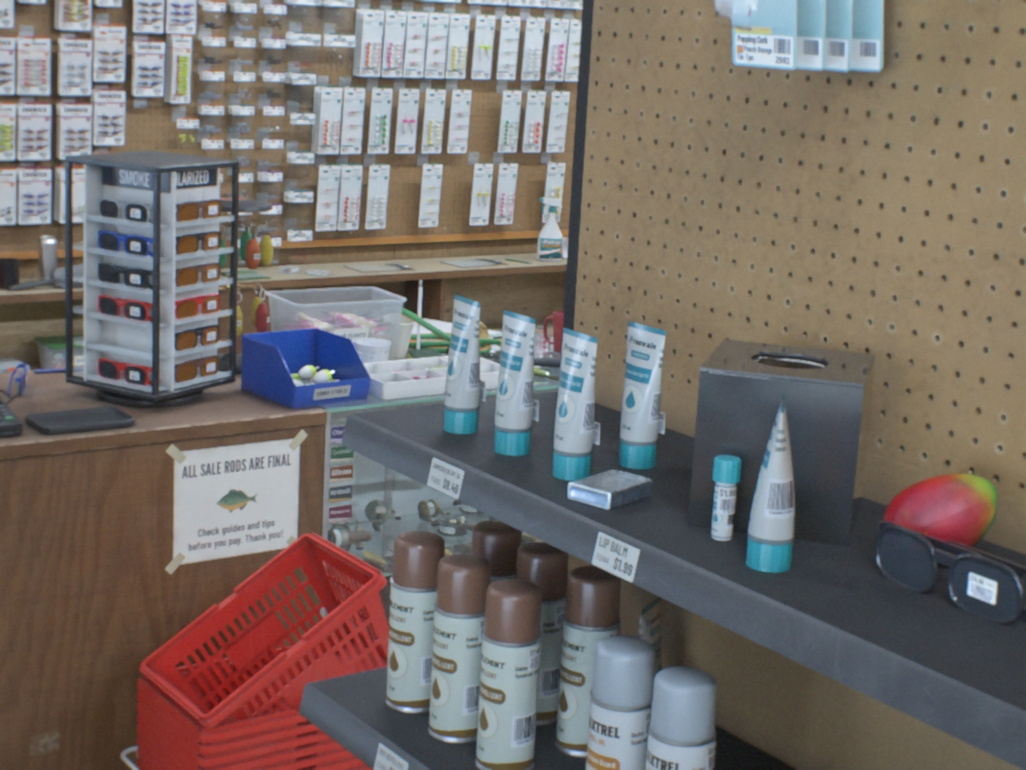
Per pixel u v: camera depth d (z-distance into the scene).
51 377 3.733
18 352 6.260
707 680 1.353
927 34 1.412
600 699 1.414
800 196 1.547
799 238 1.552
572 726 1.606
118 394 3.544
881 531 1.292
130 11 6.244
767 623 1.230
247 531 3.532
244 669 3.375
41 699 3.344
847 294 1.510
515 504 1.480
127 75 6.288
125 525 3.371
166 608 3.462
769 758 1.631
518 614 1.528
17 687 3.310
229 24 6.477
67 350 3.551
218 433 3.433
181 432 3.386
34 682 3.328
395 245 7.136
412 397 3.720
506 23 7.097
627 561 1.356
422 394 3.732
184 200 3.504
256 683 3.089
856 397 1.342
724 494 1.356
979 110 1.375
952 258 1.410
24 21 6.029
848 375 1.369
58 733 3.381
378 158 6.973
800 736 1.605
